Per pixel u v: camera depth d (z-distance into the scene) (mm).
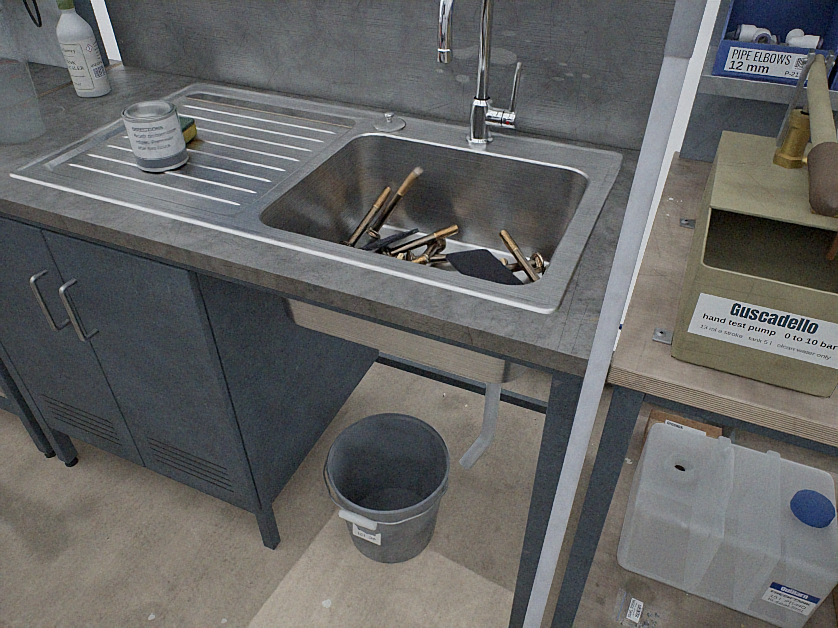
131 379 1279
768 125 1072
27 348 1395
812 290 624
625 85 1129
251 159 1176
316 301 910
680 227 973
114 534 1567
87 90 1406
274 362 1308
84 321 1220
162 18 1457
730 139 893
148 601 1435
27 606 1427
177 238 956
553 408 837
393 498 1639
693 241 887
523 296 835
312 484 1679
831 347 650
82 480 1693
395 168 1278
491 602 1429
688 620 1190
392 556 1475
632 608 1191
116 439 1482
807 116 785
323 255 913
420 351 1014
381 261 900
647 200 640
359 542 1479
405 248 1225
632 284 1785
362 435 1536
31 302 1263
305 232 1151
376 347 1054
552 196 1171
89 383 1369
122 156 1189
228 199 1057
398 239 1199
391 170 1284
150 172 1136
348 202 1273
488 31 1090
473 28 1180
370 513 1323
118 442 1489
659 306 821
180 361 1160
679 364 736
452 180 1239
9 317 1342
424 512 1342
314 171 1137
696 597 1224
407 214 1325
